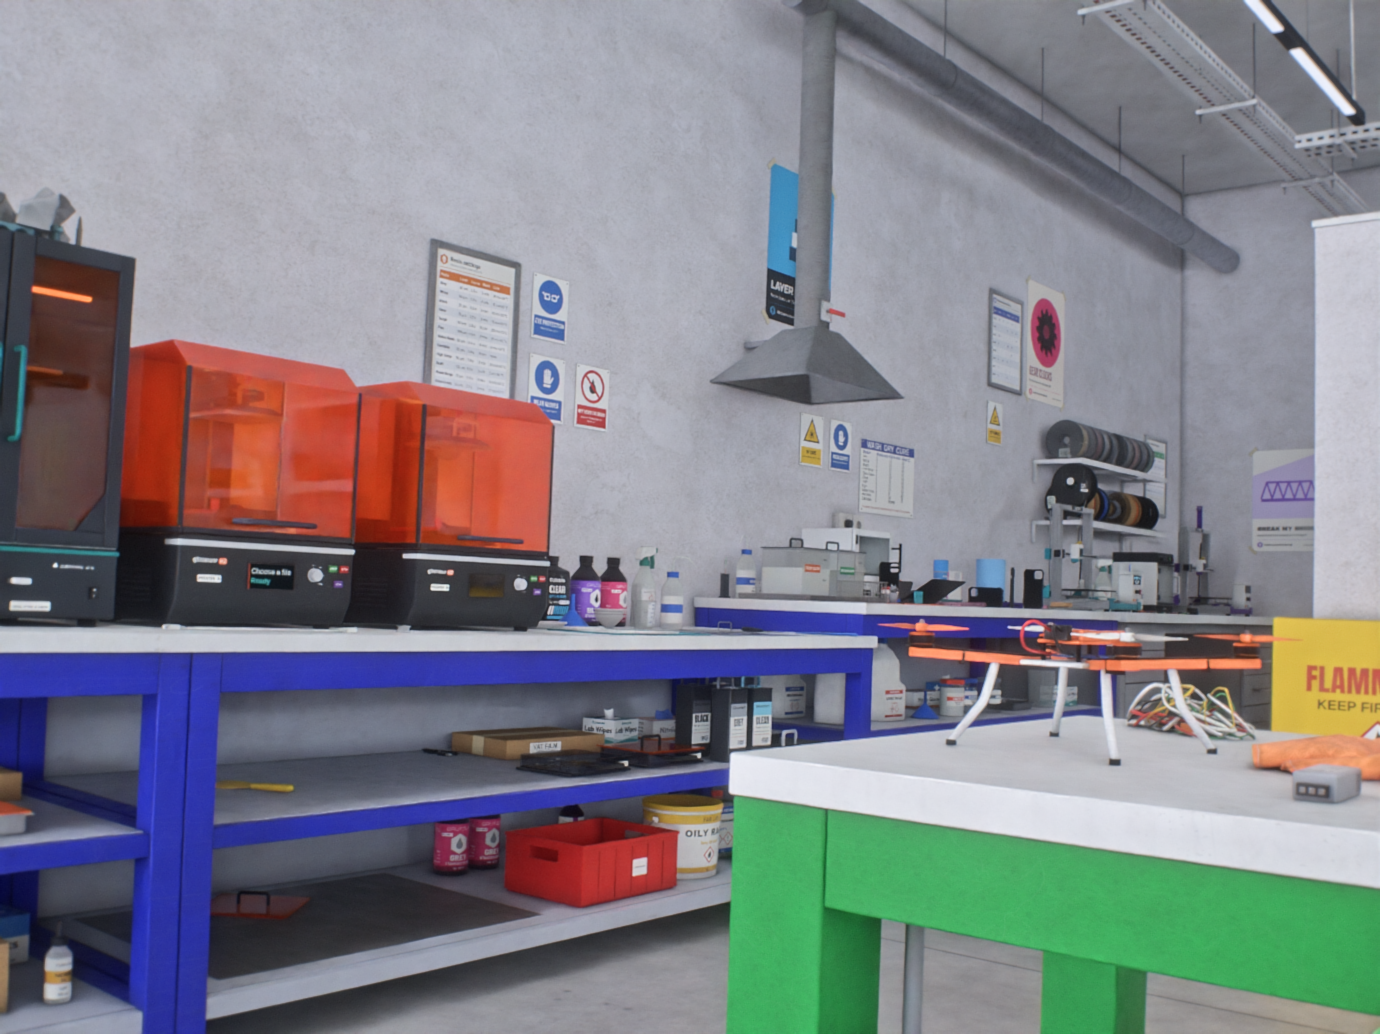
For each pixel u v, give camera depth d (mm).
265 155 3414
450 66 3880
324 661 2619
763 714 3836
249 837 2489
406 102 3759
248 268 3376
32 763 2863
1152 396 7907
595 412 4322
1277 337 7913
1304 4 5618
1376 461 3614
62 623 2619
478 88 3961
